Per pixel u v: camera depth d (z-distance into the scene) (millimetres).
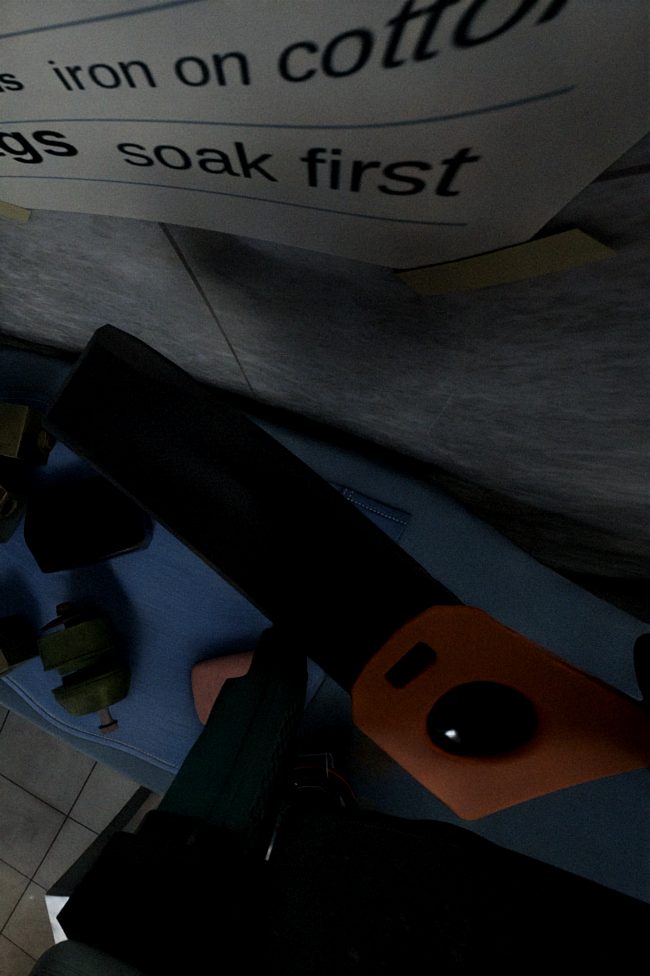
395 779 376
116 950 61
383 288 169
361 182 118
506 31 80
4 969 1492
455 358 195
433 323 175
